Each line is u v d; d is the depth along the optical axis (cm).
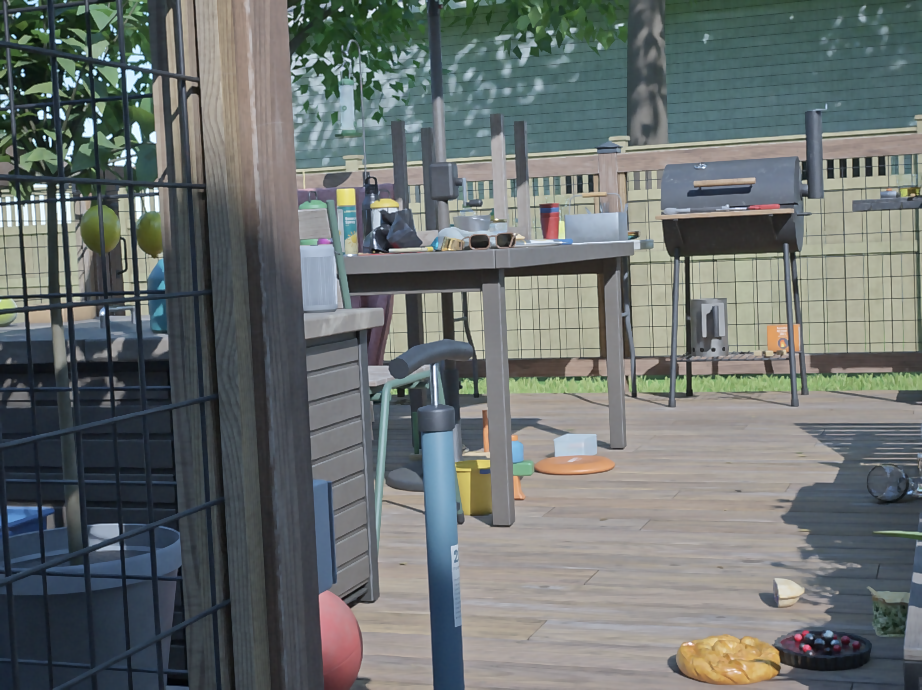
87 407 238.3
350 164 1219.2
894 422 540.8
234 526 137.5
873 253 1085.3
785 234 604.3
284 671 140.8
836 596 289.9
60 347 197.6
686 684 237.8
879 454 466.9
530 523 379.6
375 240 394.3
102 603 188.7
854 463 451.7
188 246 136.7
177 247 142.6
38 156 190.2
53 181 112.9
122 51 123.6
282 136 142.5
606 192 623.5
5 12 150.0
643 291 1147.6
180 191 136.5
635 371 665.3
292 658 142.2
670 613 282.9
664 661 251.4
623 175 682.7
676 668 246.9
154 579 126.9
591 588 306.0
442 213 446.3
